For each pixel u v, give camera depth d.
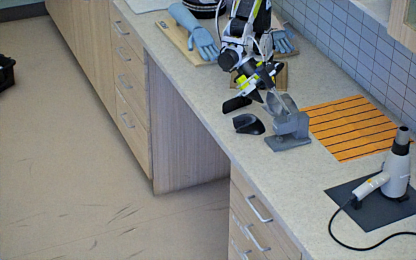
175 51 3.164
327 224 2.293
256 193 2.525
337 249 2.205
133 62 3.560
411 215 2.324
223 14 3.447
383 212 2.332
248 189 2.583
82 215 3.710
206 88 2.926
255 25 2.845
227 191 3.864
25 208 3.751
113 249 3.517
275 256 2.496
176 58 3.116
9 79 4.628
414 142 2.639
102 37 4.009
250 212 2.614
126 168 4.017
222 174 3.938
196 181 3.892
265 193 2.411
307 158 2.563
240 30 2.619
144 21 3.387
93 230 3.622
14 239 3.570
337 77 2.997
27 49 5.070
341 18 2.970
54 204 3.777
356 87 2.936
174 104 3.580
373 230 2.272
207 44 3.077
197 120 3.685
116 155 4.110
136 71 3.547
